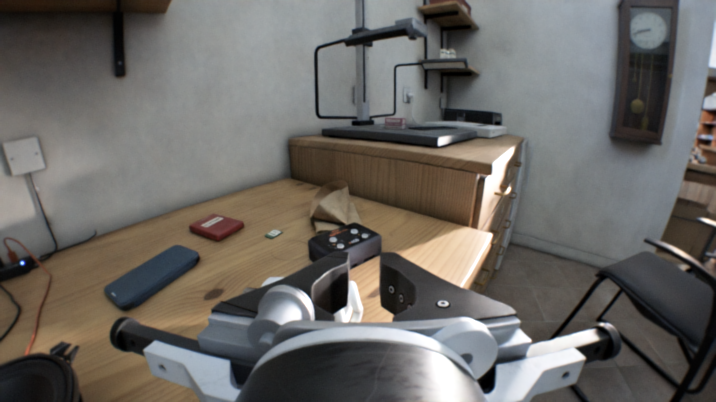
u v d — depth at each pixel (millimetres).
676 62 733
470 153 553
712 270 684
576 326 932
